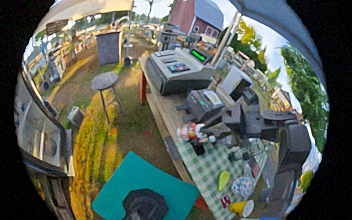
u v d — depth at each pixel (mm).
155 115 1129
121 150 922
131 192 271
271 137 95
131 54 2586
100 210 146
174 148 841
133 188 293
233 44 10048
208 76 610
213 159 380
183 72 506
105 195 218
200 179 308
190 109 498
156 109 1189
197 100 435
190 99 481
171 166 960
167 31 780
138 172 350
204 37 3361
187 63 570
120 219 154
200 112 432
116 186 271
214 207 217
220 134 146
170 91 556
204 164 357
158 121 1087
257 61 8020
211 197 254
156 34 7066
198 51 559
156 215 185
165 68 525
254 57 8047
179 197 309
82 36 1806
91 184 518
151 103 1230
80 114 877
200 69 526
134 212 140
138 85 1661
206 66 537
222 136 151
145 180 334
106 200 202
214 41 3007
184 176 755
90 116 1026
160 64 553
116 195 241
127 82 1651
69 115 700
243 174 338
